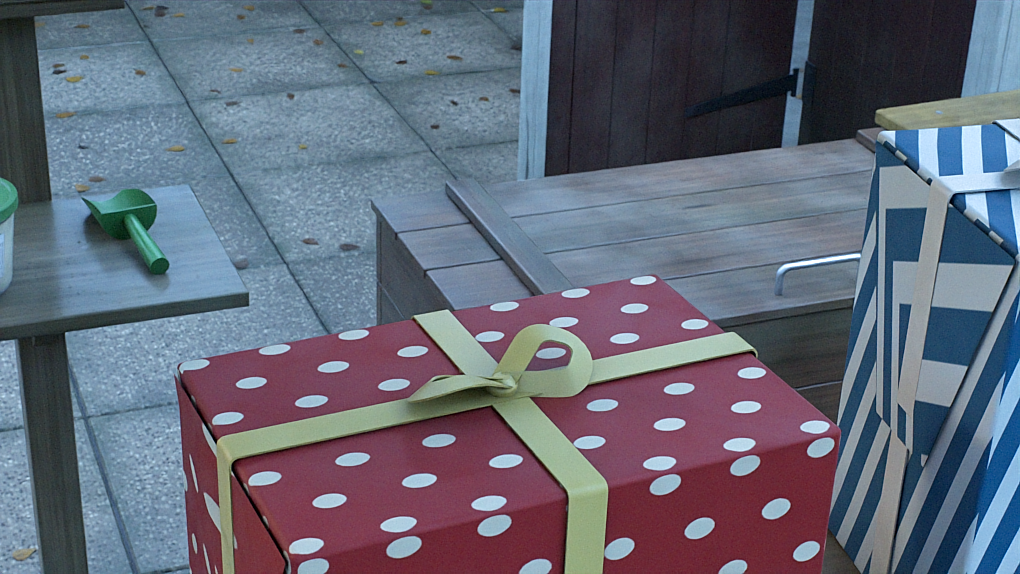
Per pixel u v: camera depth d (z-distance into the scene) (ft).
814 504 1.972
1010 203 2.094
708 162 8.498
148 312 6.170
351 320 11.277
